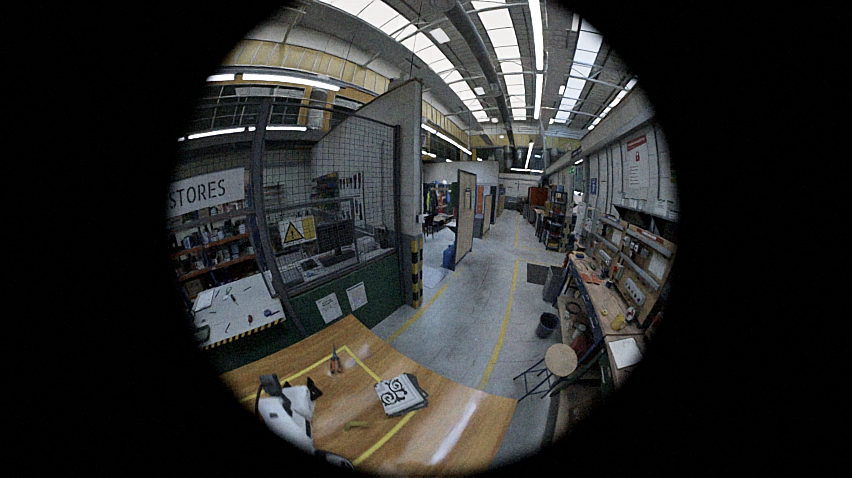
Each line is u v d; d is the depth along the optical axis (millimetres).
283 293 765
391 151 1706
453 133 11630
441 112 9598
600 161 1246
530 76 4631
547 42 1821
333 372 482
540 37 390
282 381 278
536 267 2852
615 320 305
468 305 2031
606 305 503
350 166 2281
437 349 1328
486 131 13434
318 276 1089
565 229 3239
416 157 1570
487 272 2904
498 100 4669
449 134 10941
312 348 609
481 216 5146
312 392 157
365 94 4745
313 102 3177
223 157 1365
